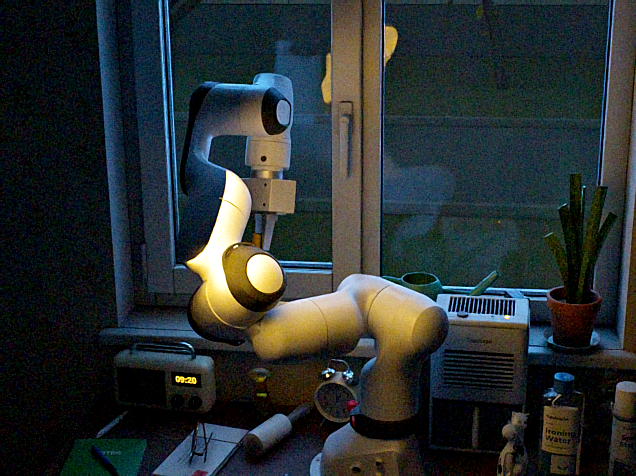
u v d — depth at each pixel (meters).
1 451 2.560
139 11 2.300
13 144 2.323
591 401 2.316
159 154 2.390
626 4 2.181
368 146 2.342
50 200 2.350
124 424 2.320
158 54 2.322
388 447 2.026
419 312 1.908
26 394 2.504
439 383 2.141
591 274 2.261
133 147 2.416
